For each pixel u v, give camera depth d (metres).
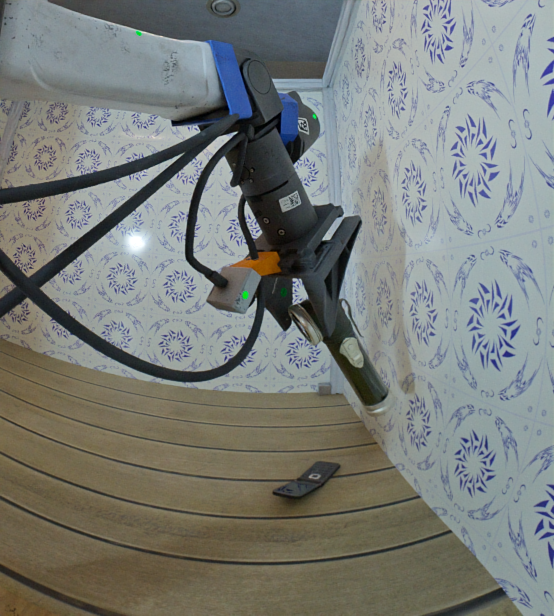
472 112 0.297
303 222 0.304
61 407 0.411
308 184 0.921
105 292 0.788
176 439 0.378
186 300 0.775
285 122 0.344
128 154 1.003
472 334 0.227
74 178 0.151
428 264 0.352
